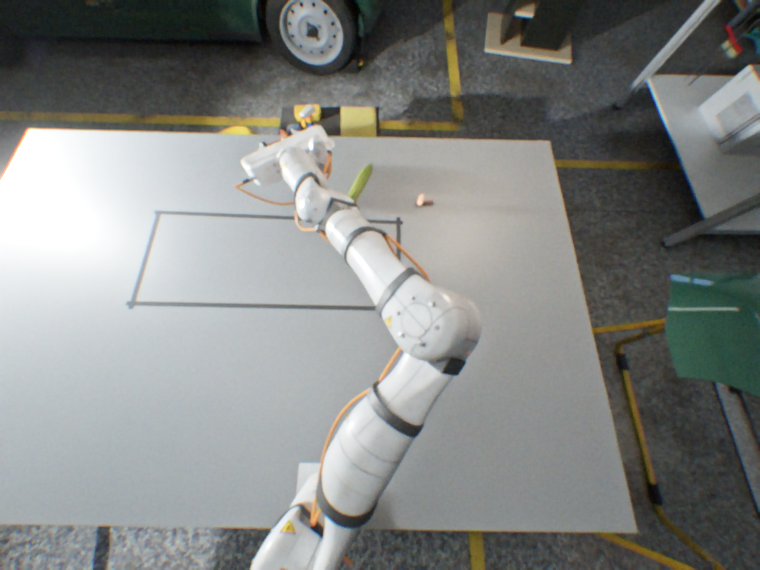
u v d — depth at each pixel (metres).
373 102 2.145
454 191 1.004
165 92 2.153
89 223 0.946
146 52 2.289
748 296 0.826
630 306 1.657
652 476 1.355
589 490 0.720
